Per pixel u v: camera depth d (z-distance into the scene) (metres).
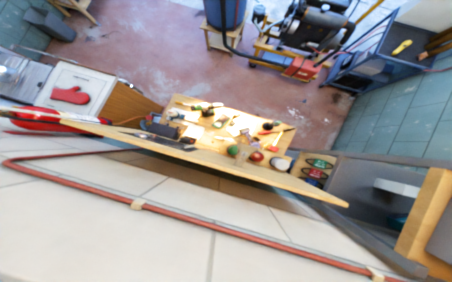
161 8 2.043
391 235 0.670
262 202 0.607
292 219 0.520
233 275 0.229
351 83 1.752
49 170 0.377
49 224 0.224
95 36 2.025
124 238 0.238
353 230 0.500
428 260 0.361
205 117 1.124
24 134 0.583
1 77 1.072
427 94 1.207
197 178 0.675
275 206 0.604
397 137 1.262
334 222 0.619
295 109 1.974
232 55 1.963
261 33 1.553
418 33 1.255
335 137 1.955
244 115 1.125
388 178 0.686
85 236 0.222
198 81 1.993
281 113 1.971
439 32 1.235
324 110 1.972
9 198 0.251
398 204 0.681
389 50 1.248
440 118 1.057
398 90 1.460
